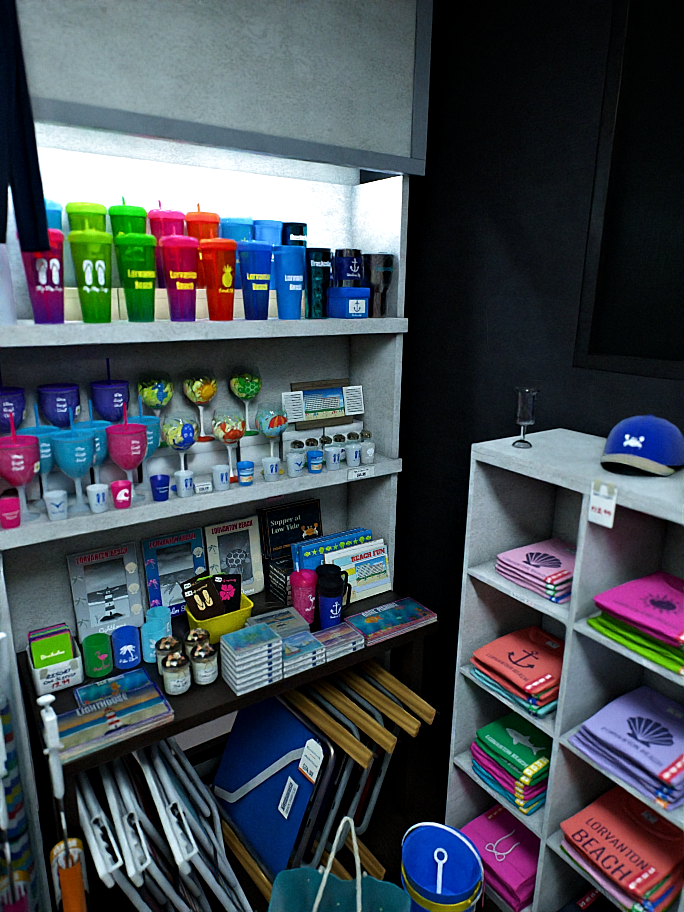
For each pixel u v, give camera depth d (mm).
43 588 1862
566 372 1878
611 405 1769
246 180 1931
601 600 1407
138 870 1408
